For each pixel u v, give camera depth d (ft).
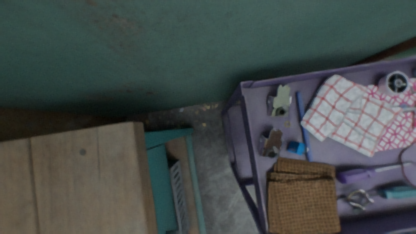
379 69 1.151
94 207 0.729
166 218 1.138
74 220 0.726
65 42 0.708
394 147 1.117
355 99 1.075
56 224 0.725
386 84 1.067
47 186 0.732
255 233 3.443
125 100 1.923
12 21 0.555
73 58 0.844
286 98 1.037
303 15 0.790
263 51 1.143
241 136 2.154
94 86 1.298
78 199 0.730
